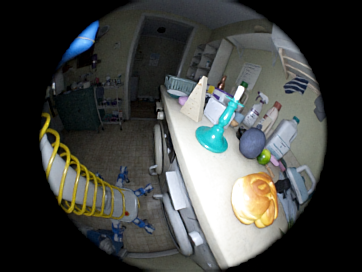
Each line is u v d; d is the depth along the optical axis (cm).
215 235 5.3
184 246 11.6
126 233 27.2
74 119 59.5
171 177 25.1
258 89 42.9
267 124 25.6
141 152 109.4
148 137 134.9
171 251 22.1
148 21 50.0
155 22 56.9
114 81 86.2
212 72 71.1
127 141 114.1
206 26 58.8
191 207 16.0
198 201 10.3
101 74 71.4
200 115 27.3
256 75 40.6
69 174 8.8
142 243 24.2
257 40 18.3
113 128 121.6
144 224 33.4
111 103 96.4
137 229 36.0
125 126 135.8
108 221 28.0
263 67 32.3
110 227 23.7
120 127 122.7
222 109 25.9
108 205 29.4
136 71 184.9
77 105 52.6
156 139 52.7
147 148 118.0
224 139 22.7
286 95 22.9
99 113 97.2
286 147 20.5
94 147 80.6
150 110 204.2
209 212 8.3
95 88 61.2
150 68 194.0
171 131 24.0
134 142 117.7
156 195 37.0
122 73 89.1
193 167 14.2
